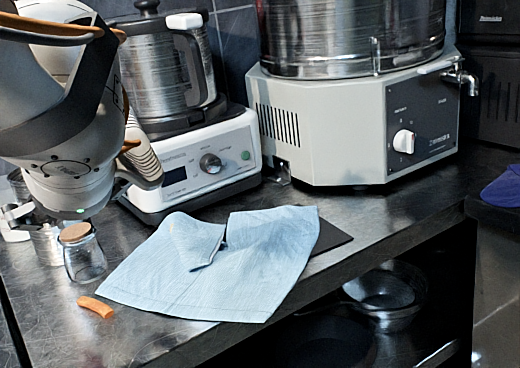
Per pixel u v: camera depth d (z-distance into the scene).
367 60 0.891
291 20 0.904
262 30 0.980
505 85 1.027
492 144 1.100
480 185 0.932
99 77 0.275
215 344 0.670
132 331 0.675
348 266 0.774
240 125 0.956
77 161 0.287
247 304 0.690
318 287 0.750
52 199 0.419
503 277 0.915
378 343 1.059
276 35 0.943
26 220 0.513
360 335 1.041
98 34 0.271
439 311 1.127
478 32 1.053
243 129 0.961
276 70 0.979
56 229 0.832
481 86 1.070
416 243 0.854
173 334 0.658
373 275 1.169
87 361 0.634
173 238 0.838
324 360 1.027
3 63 0.227
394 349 1.039
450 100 0.984
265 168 1.142
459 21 1.079
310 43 0.901
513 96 1.021
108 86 0.292
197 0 1.137
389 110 0.899
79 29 0.243
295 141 0.986
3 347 0.683
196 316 0.680
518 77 1.000
